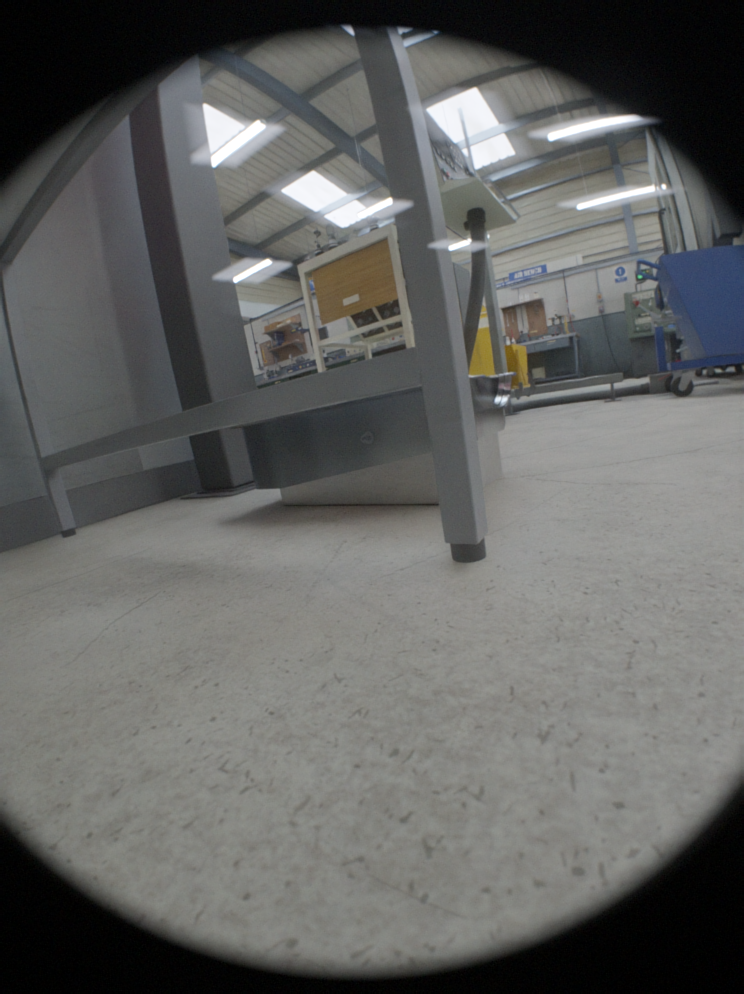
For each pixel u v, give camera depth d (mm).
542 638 268
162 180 1091
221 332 1244
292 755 208
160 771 208
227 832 166
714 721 168
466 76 5961
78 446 838
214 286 1222
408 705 231
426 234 348
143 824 174
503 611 312
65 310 1142
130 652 351
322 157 7953
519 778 169
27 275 1045
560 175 8607
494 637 281
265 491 1182
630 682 210
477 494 406
